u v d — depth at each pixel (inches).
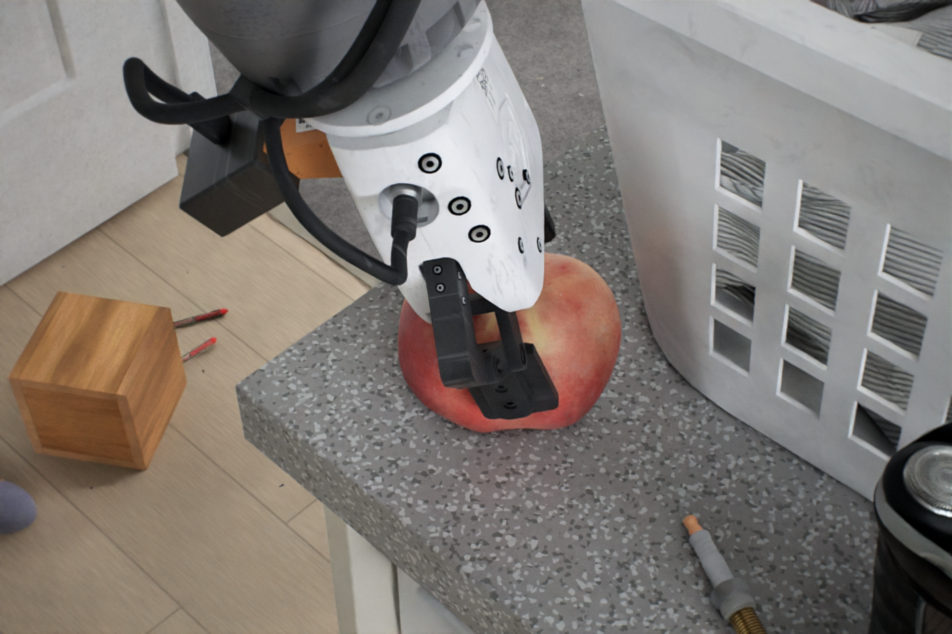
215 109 18.90
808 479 24.98
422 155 18.95
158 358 68.59
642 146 22.21
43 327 68.29
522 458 25.30
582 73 90.21
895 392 24.14
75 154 76.61
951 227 18.57
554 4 95.19
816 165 19.53
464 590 24.09
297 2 16.62
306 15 16.80
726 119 20.18
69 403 66.73
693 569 23.75
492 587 23.53
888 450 25.21
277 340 75.06
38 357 67.02
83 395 66.07
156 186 82.42
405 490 24.85
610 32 21.00
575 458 25.30
